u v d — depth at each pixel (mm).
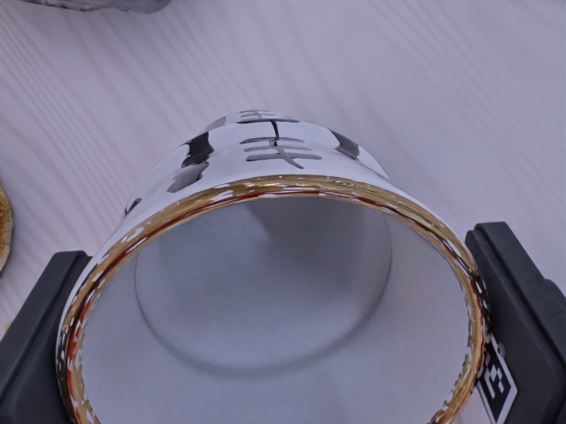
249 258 165
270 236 171
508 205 261
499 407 87
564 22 253
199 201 67
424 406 100
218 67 282
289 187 68
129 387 99
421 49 264
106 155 296
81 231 300
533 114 257
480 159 262
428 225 74
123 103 292
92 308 75
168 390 109
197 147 99
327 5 271
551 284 91
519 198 260
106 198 297
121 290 97
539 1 254
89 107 296
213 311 138
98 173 297
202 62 284
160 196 74
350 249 139
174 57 286
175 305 127
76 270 94
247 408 117
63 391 80
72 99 297
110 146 295
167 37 286
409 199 73
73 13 295
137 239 68
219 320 136
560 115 255
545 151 257
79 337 76
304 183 68
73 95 297
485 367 92
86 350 82
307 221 168
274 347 135
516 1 256
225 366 129
